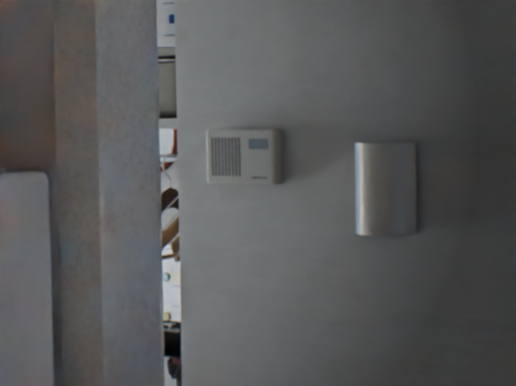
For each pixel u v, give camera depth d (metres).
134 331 1.471
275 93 2.819
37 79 1.480
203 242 2.948
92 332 1.438
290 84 2.795
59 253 1.464
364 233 2.618
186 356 2.986
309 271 2.780
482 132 2.524
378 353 2.681
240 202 2.884
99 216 1.427
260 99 2.843
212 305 2.938
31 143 1.489
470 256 2.547
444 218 2.581
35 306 1.413
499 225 2.506
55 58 1.458
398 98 2.637
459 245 2.561
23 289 1.399
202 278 2.952
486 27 2.510
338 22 2.717
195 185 2.956
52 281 1.477
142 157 1.482
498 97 2.500
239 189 2.884
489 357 2.524
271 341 2.844
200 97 2.940
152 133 1.496
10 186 1.385
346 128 2.715
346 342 2.728
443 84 2.573
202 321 2.956
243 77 2.868
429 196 2.600
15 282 1.390
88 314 1.441
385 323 2.669
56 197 1.469
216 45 2.909
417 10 2.603
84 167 1.437
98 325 1.433
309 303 2.782
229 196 2.901
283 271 2.820
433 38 2.583
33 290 1.411
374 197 2.598
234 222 2.895
